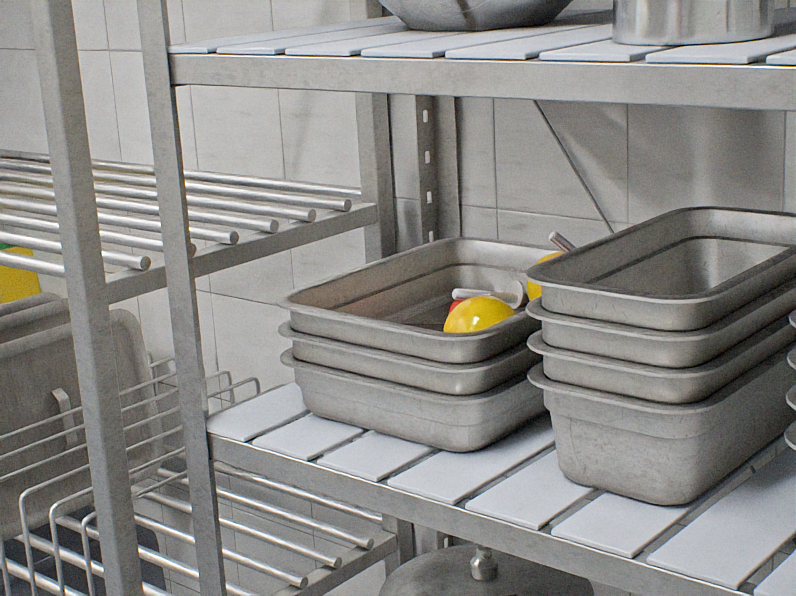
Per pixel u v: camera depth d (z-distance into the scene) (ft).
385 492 3.740
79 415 6.006
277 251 4.853
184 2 5.913
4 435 5.497
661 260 4.016
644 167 4.555
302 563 6.361
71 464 5.975
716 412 3.380
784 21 3.502
